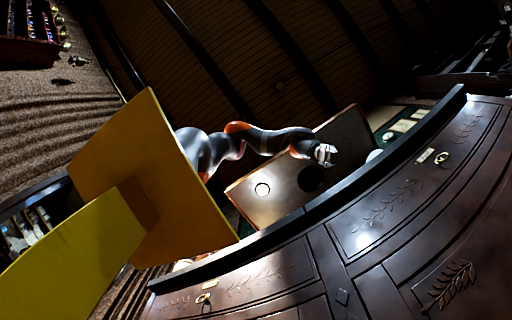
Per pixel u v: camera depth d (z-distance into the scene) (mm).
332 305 222
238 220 1967
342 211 401
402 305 147
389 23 1872
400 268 196
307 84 2255
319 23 1985
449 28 1663
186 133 558
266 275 370
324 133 1172
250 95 2318
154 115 268
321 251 340
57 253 110
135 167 295
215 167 738
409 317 125
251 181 1281
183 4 1916
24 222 1568
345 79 2207
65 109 1180
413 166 333
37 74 867
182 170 294
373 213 326
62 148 1055
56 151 983
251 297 333
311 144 802
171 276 547
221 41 2105
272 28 1938
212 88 2296
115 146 284
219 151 778
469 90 734
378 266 228
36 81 858
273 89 2289
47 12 810
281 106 2352
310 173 1308
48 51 895
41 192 758
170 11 1845
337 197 426
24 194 588
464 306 74
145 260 366
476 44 734
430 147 327
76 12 1657
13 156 543
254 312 294
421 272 167
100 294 134
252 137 947
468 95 302
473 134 227
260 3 1829
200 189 303
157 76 2239
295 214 464
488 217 118
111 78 2084
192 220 322
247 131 959
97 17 1759
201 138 597
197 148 545
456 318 72
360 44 1966
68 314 81
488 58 560
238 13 1979
